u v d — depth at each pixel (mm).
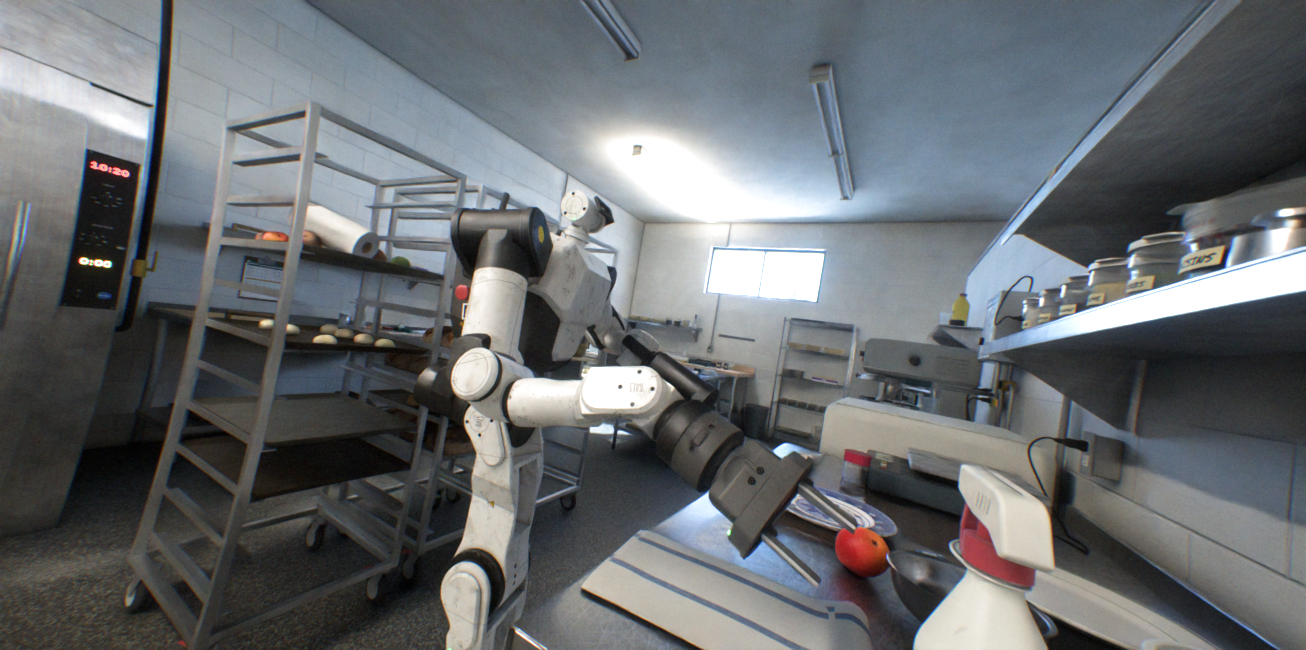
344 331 1834
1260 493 814
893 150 4089
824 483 1199
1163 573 910
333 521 2010
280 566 1938
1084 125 3479
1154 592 931
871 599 648
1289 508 770
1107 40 2723
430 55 3797
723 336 7006
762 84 3390
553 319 892
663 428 507
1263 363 843
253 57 3268
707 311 7192
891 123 3670
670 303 7556
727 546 725
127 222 2132
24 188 1915
